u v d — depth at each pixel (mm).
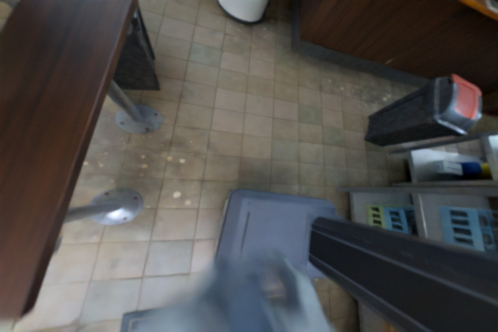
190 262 791
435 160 1219
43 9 290
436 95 901
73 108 269
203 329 58
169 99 940
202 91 1006
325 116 1232
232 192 738
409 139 1104
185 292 758
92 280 683
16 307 205
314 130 1174
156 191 818
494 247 634
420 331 316
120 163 803
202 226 839
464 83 896
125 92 883
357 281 453
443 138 1580
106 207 635
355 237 495
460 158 1310
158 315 710
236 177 944
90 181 754
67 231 695
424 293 324
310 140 1145
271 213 685
